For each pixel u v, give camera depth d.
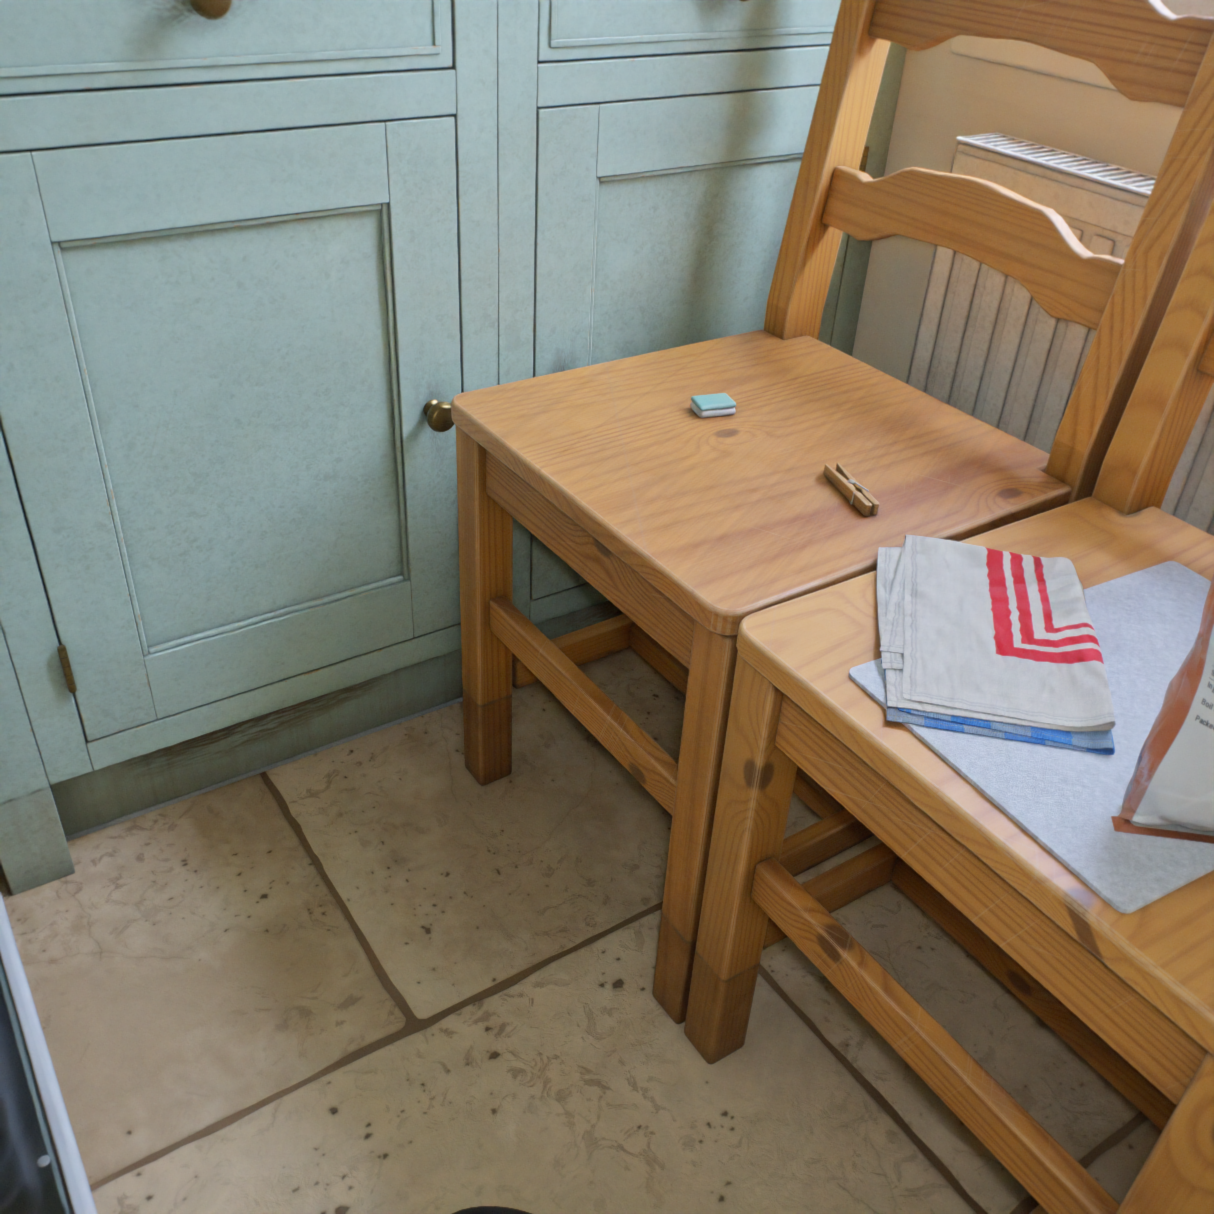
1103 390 0.933
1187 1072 0.580
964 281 1.145
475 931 1.134
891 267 1.339
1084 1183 0.682
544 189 1.076
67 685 1.053
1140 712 0.716
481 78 0.989
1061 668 0.734
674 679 1.270
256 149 0.916
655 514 0.896
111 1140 0.940
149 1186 0.911
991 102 1.168
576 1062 1.020
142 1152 0.933
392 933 1.127
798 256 1.179
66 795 1.175
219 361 0.994
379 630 1.231
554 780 1.316
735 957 0.940
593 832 1.252
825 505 0.921
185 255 0.934
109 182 0.869
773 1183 0.938
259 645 1.155
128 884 1.161
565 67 1.027
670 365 1.142
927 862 0.705
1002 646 0.752
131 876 1.170
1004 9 0.964
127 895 1.149
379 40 0.928
